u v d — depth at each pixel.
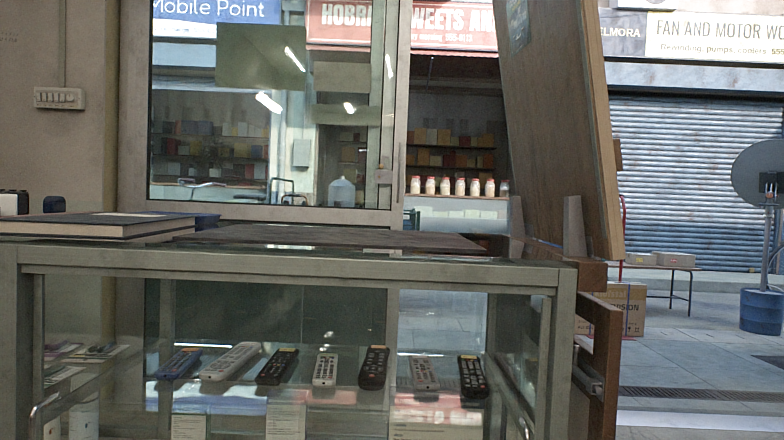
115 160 2.355
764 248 4.209
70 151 2.251
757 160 4.259
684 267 4.700
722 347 3.697
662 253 4.719
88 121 2.244
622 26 6.615
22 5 2.221
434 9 6.610
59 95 2.202
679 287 6.146
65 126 2.245
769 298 4.091
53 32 2.226
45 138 2.248
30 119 2.244
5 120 2.245
